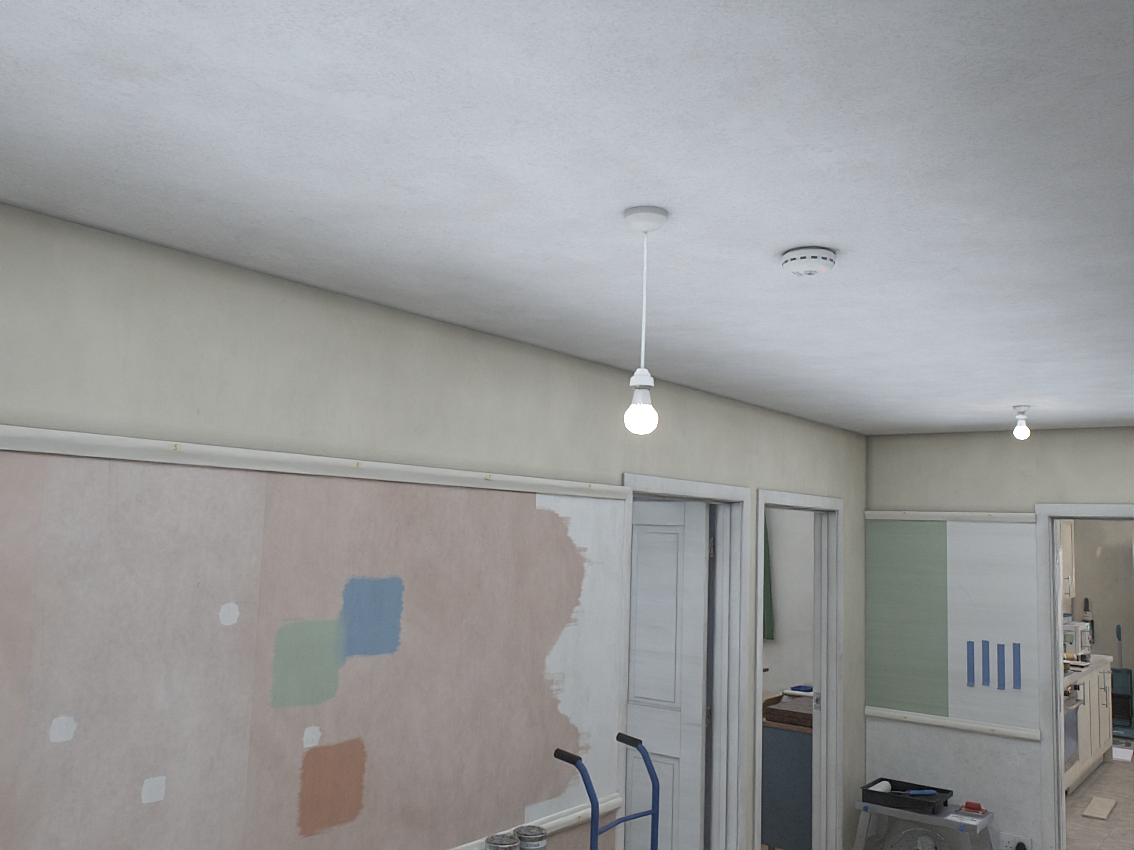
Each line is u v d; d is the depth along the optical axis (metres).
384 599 2.588
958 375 3.439
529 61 1.232
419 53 1.221
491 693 2.909
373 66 1.259
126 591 2.025
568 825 3.148
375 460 2.598
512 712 2.982
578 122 1.411
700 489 3.953
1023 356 3.053
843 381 3.655
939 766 5.086
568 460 3.279
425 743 2.686
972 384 3.624
